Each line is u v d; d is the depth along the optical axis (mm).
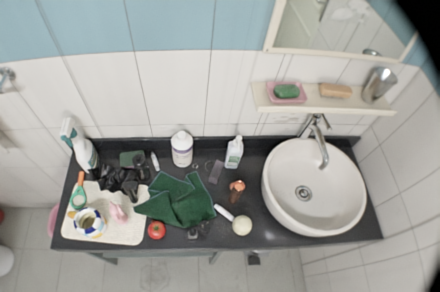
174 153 858
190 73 655
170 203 820
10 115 776
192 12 502
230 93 724
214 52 596
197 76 664
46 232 1549
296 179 877
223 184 893
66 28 520
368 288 849
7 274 1407
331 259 1126
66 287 1385
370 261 852
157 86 694
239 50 591
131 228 808
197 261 1468
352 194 789
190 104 763
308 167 898
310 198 839
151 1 478
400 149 715
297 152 891
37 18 489
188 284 1404
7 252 1408
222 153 960
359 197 750
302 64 625
